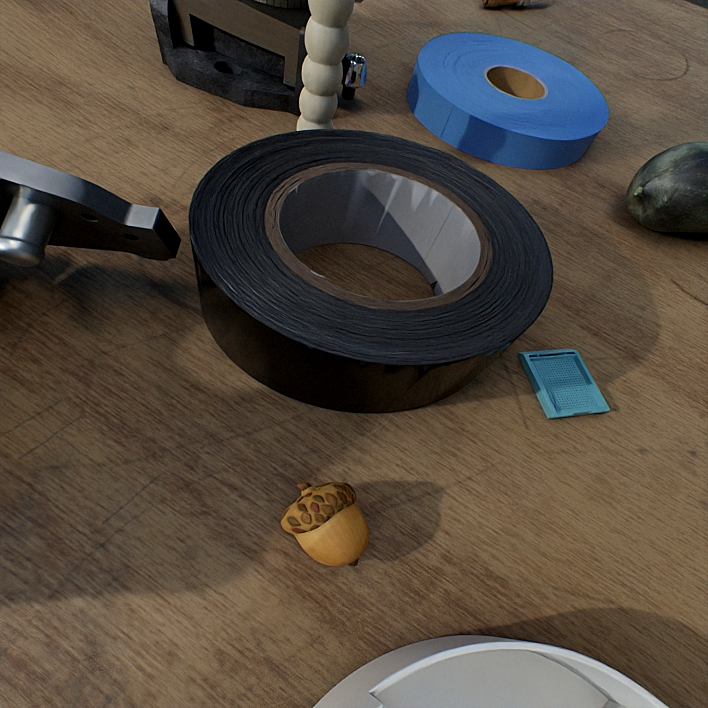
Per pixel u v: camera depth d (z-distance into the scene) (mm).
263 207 179
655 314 266
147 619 144
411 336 161
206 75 279
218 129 273
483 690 150
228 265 161
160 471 167
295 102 288
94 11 301
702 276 294
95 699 135
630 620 174
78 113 255
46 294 195
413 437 194
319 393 180
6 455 160
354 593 160
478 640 139
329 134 212
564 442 209
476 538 178
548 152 307
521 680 154
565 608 171
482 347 166
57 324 189
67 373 179
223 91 284
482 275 185
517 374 223
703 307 278
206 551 157
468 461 194
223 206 175
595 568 181
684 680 169
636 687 136
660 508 201
